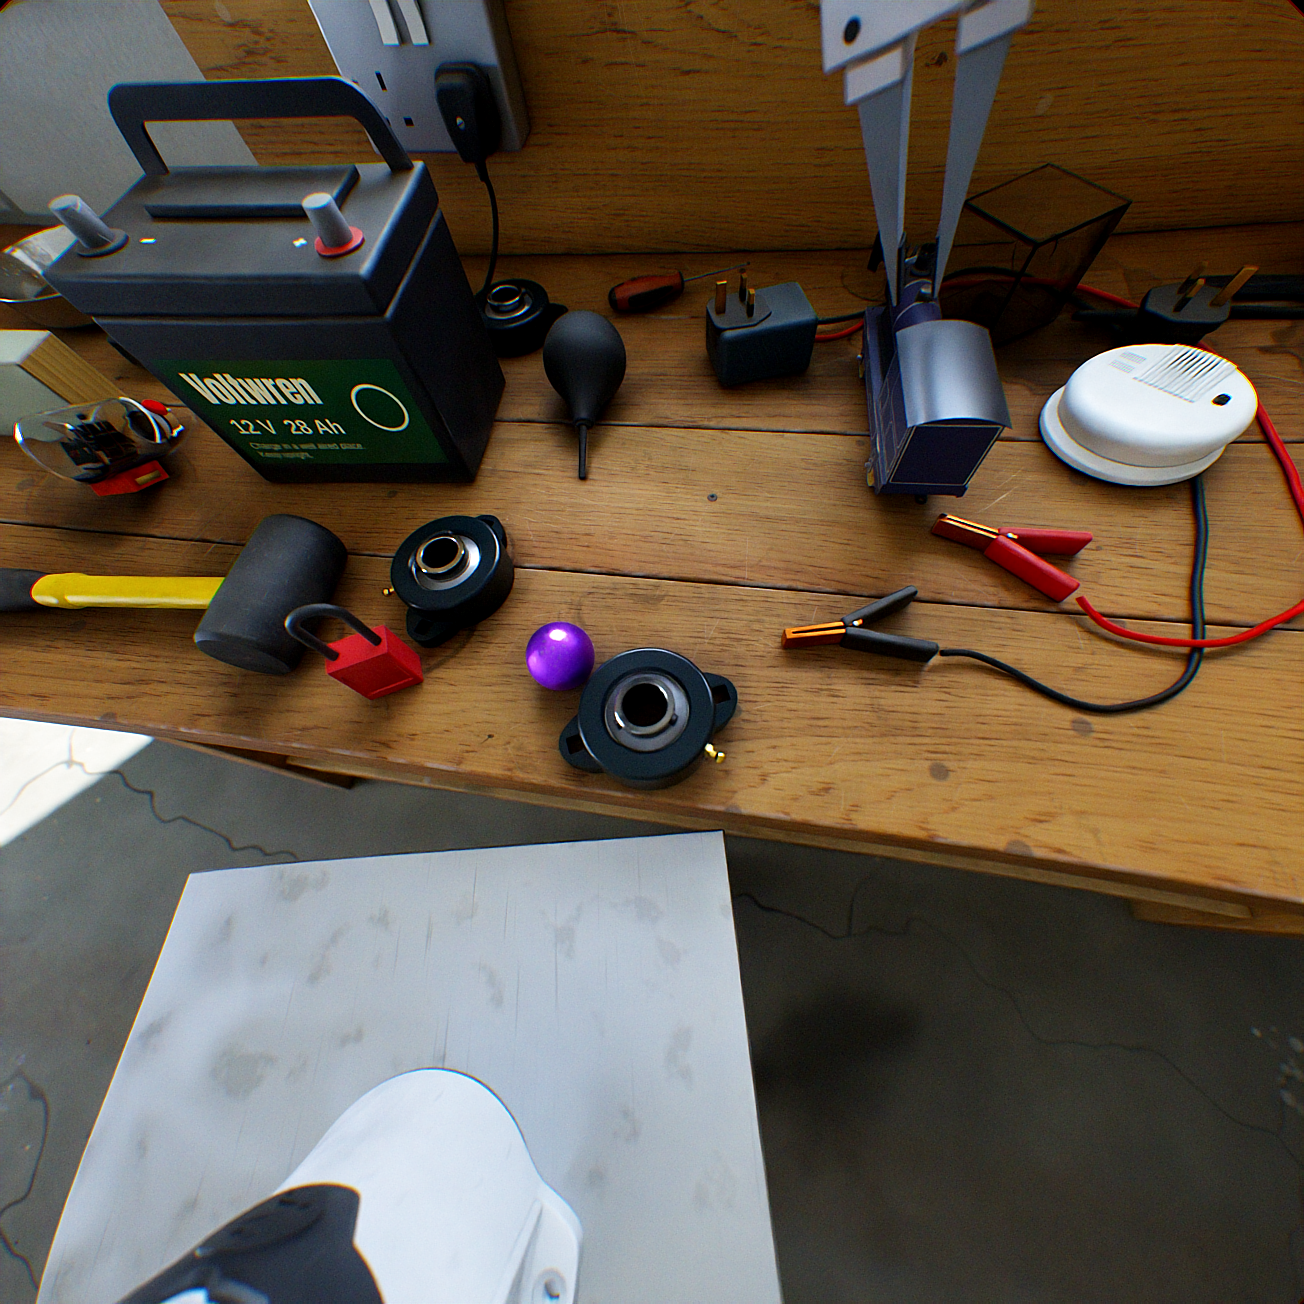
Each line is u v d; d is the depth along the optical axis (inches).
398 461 15.62
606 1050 11.35
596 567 14.38
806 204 19.08
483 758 12.16
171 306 11.89
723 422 16.50
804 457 15.54
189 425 18.89
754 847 43.49
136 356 13.23
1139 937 38.50
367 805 48.11
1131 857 10.08
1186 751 10.86
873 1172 34.13
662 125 17.83
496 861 13.34
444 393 14.17
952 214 10.28
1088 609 12.10
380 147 12.44
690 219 20.04
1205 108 16.05
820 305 18.83
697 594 13.67
